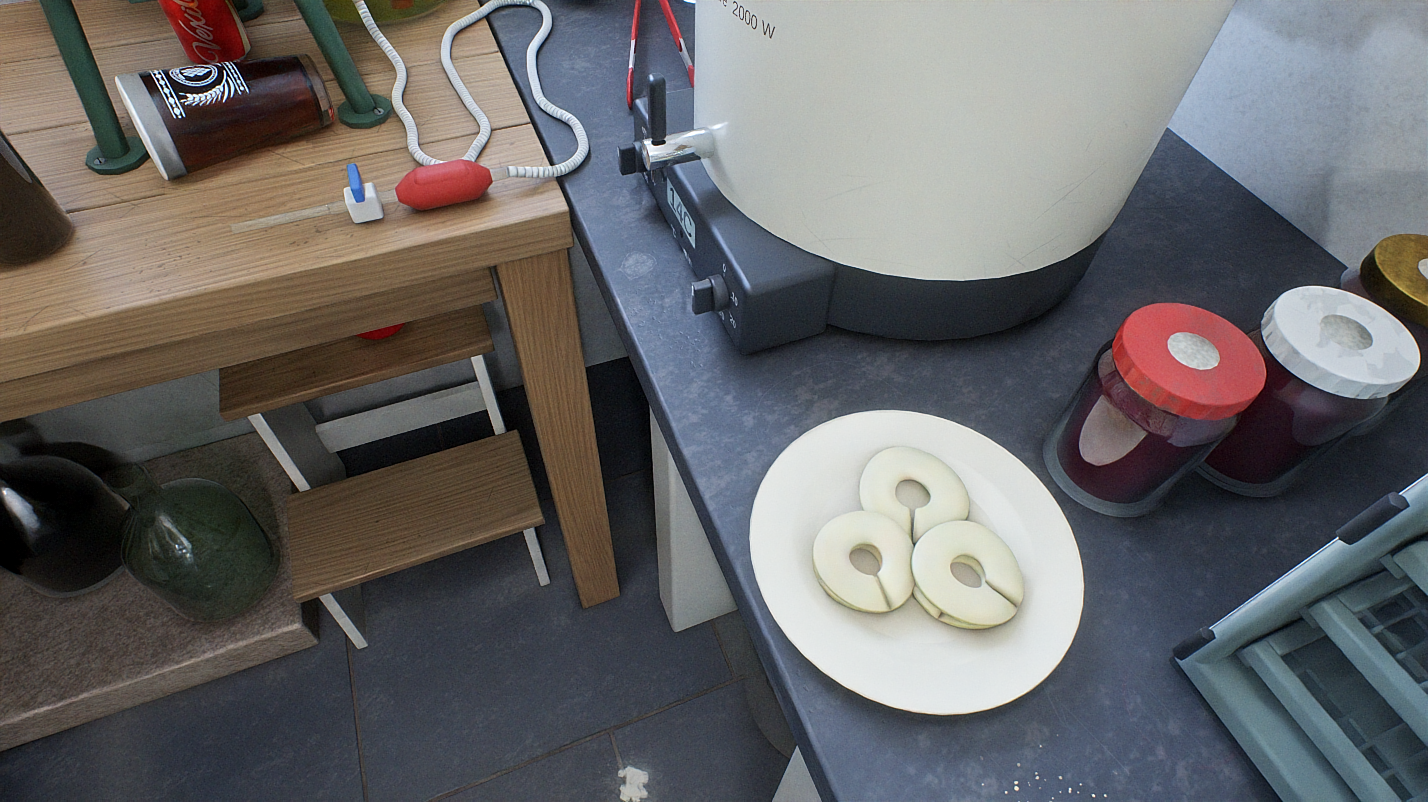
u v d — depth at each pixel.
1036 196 0.482
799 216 0.531
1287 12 0.659
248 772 1.216
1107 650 0.453
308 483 1.267
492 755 1.239
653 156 0.554
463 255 0.680
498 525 1.236
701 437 0.538
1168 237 0.682
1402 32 0.587
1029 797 0.404
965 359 0.588
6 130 0.736
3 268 0.623
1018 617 0.451
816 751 0.416
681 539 1.097
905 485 0.510
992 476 0.508
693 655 1.346
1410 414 0.566
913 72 0.424
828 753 0.414
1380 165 0.625
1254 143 0.714
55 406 0.693
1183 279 0.649
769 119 0.497
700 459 0.527
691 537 1.104
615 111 0.781
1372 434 0.554
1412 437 0.553
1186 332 0.447
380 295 0.735
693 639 1.363
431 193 0.657
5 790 1.192
